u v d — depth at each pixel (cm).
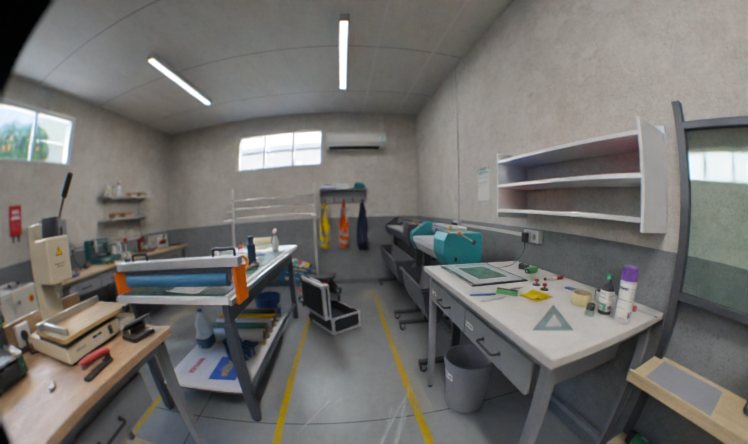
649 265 82.4
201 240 392.5
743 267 36.8
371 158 439.1
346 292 415.1
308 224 435.3
